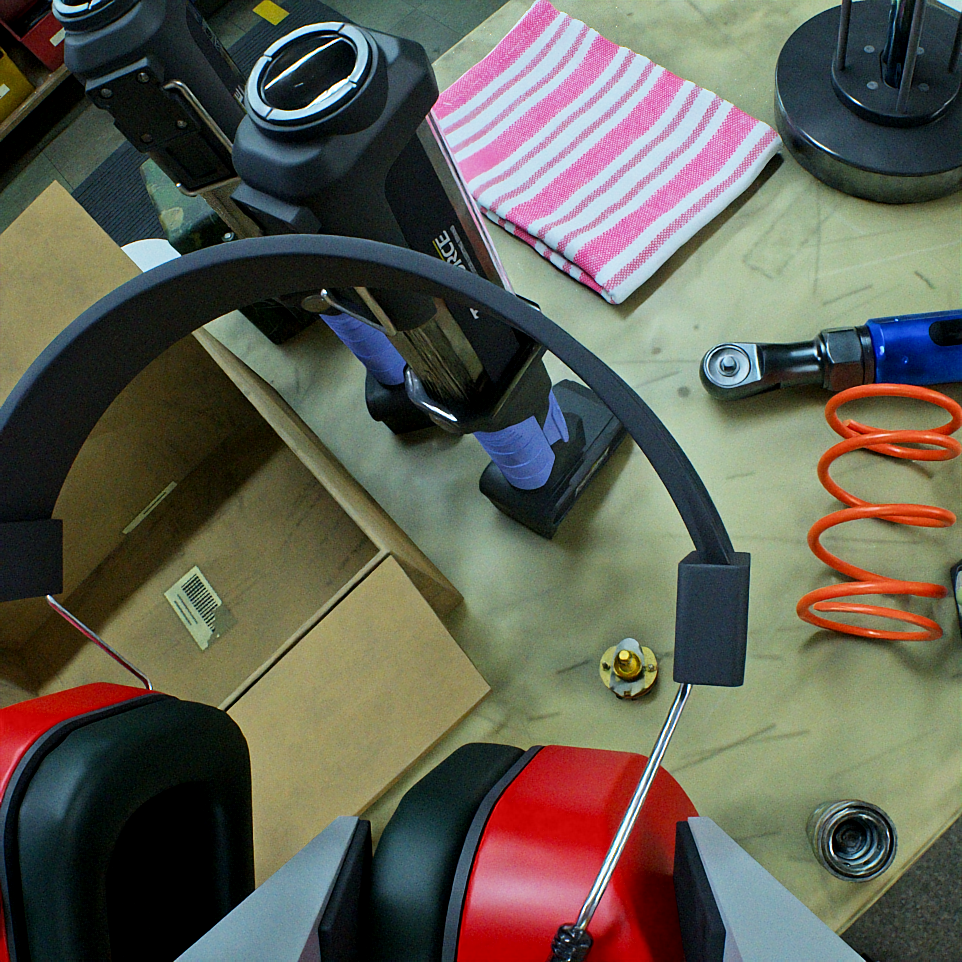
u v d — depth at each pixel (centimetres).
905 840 42.0
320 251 15.0
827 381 47.6
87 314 16.7
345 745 34.0
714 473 50.4
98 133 209.8
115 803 16.0
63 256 46.8
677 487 13.2
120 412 50.5
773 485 49.3
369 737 33.5
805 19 58.0
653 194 55.3
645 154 56.4
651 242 53.4
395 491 55.2
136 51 24.9
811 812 43.7
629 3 62.3
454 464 54.7
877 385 42.0
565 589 50.7
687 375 52.5
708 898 11.5
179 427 55.2
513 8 65.0
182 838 20.6
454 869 13.0
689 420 51.7
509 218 56.9
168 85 26.2
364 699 35.0
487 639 51.0
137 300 16.5
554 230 55.0
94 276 47.1
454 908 12.4
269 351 60.9
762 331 52.1
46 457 19.3
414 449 55.7
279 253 15.3
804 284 52.2
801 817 43.8
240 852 20.3
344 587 40.0
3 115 199.5
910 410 48.4
